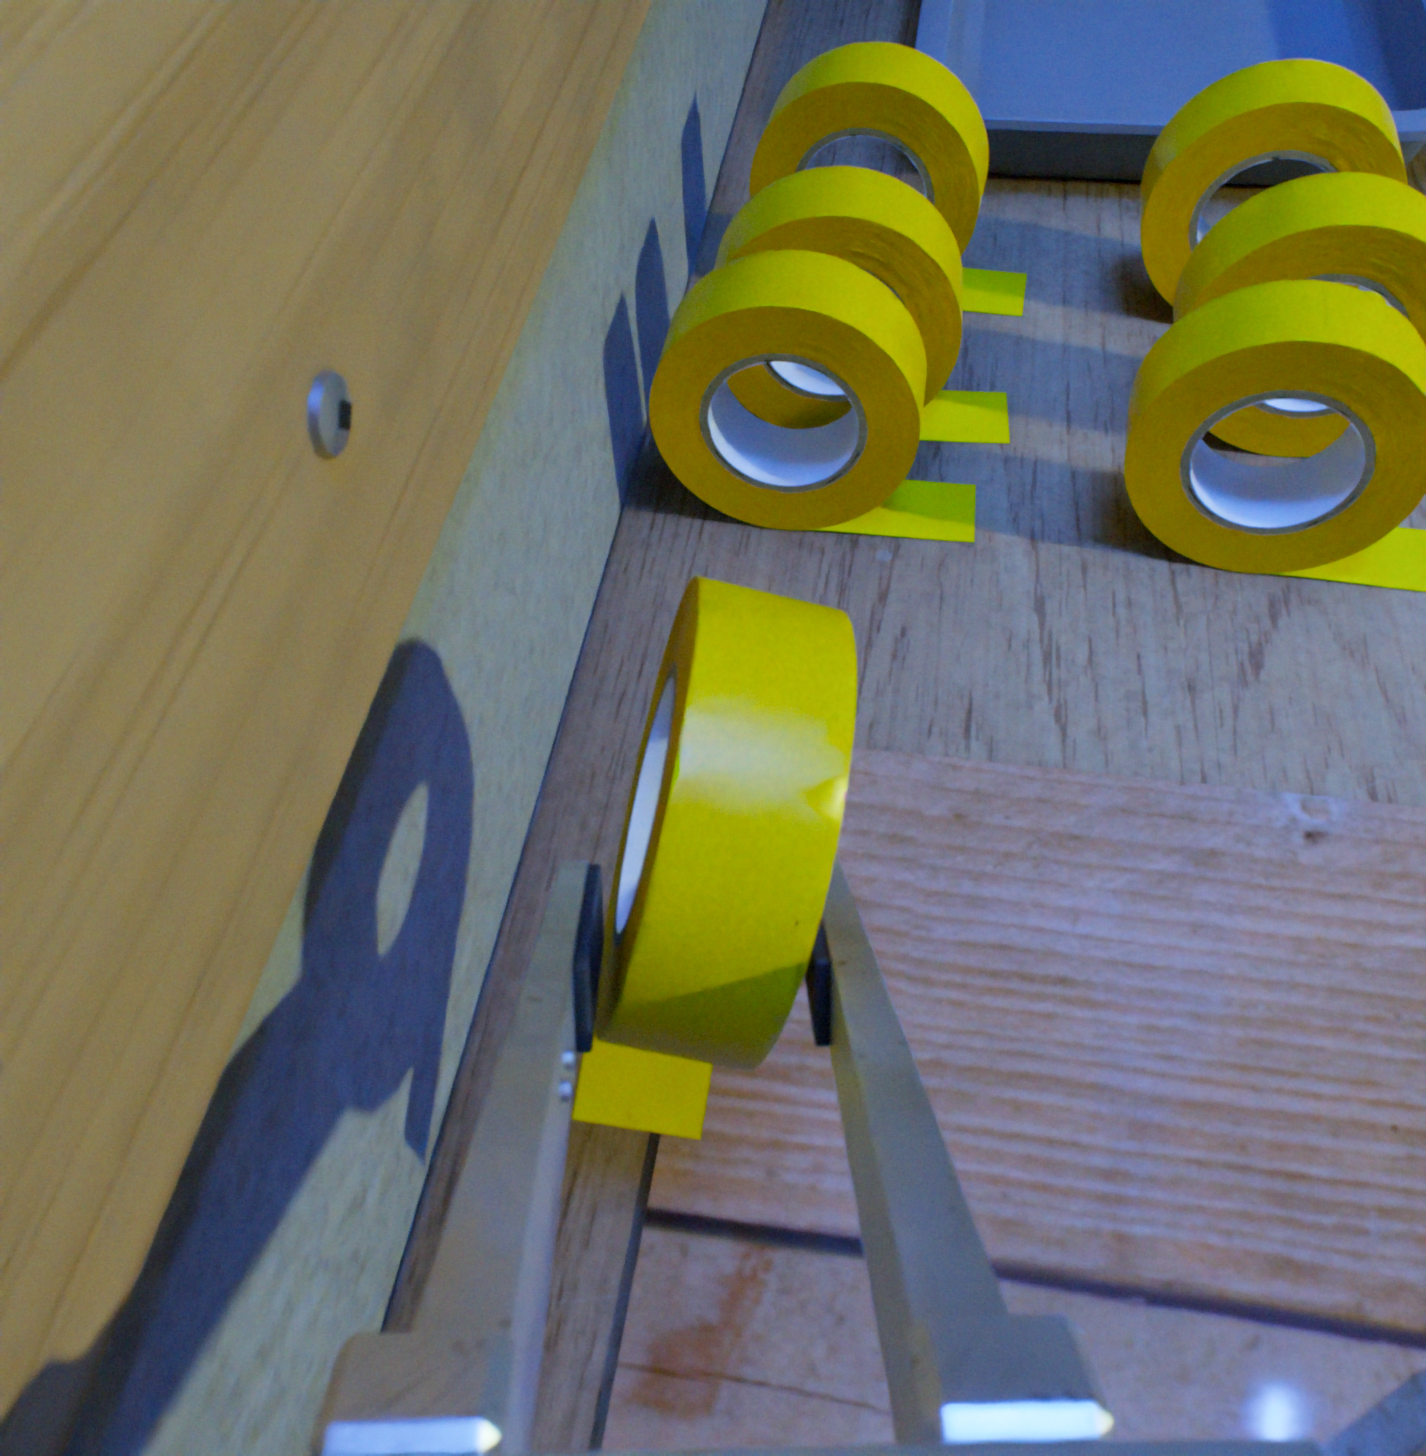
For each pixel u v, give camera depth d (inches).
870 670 13.63
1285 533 13.74
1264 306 12.60
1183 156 15.27
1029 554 14.53
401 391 7.28
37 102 4.23
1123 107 17.75
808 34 21.88
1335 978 11.29
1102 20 21.36
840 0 22.54
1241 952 11.47
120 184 4.68
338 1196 8.94
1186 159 15.29
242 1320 7.72
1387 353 12.21
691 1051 7.73
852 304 13.05
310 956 8.12
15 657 4.36
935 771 12.76
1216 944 11.53
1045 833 12.28
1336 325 12.28
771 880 7.03
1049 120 17.70
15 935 4.50
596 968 7.74
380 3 6.59
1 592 4.26
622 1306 9.99
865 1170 5.82
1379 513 13.32
